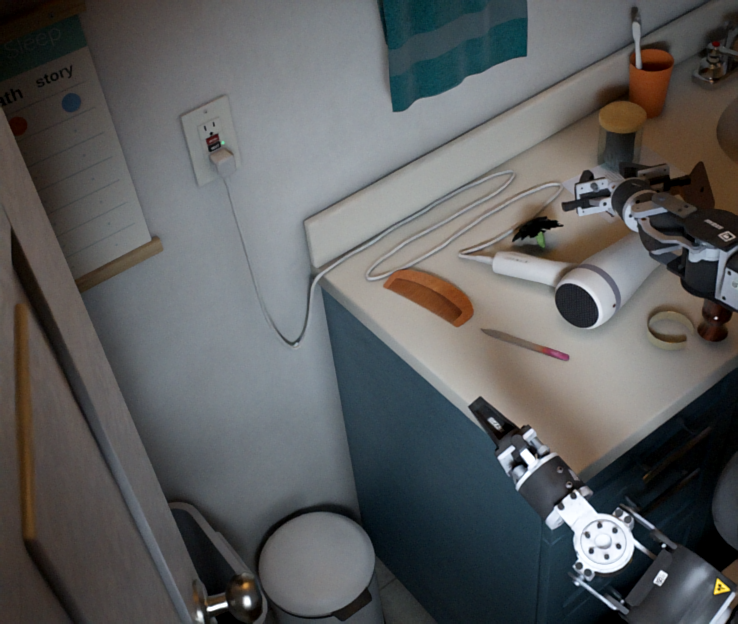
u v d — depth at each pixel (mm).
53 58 1106
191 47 1216
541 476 996
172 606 928
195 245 1395
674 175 1637
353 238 1560
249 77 1294
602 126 1607
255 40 1268
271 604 1810
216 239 1413
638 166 1389
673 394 1322
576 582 976
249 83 1300
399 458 1711
